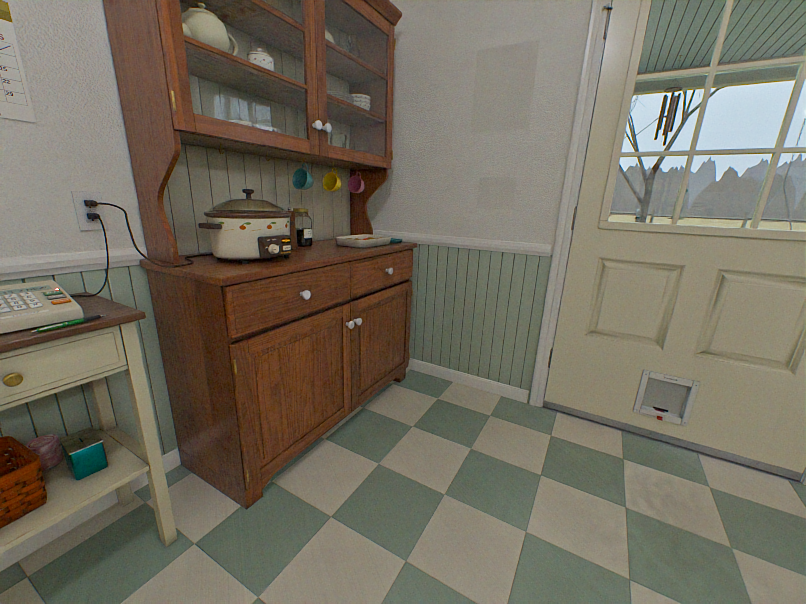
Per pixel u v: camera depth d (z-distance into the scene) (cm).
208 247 137.7
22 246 95.2
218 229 112.8
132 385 94.1
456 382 218.5
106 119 106.0
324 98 140.8
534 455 157.3
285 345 125.5
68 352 80.7
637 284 159.9
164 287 117.3
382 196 215.5
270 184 157.5
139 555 107.8
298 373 133.2
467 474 144.9
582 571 107.8
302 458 150.3
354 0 145.9
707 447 160.5
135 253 117.7
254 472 122.1
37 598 95.5
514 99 167.2
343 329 152.8
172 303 117.2
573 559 111.4
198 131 101.3
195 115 99.9
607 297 167.2
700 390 157.2
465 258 198.1
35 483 84.6
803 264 131.8
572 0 147.8
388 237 180.5
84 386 112.7
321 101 139.7
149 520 119.4
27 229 95.5
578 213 164.9
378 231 222.0
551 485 140.7
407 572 105.7
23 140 92.1
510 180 176.5
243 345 109.1
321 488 135.2
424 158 196.4
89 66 100.7
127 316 88.2
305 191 176.2
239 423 114.3
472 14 167.8
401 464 149.0
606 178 156.3
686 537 120.4
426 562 108.8
